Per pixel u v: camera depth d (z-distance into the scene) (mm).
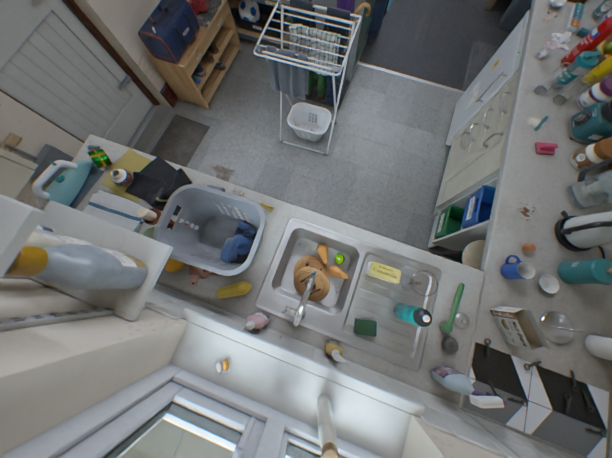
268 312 1031
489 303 1038
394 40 2582
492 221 1143
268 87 2439
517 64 1448
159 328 637
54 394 390
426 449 592
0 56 1355
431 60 2512
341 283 1229
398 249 1099
